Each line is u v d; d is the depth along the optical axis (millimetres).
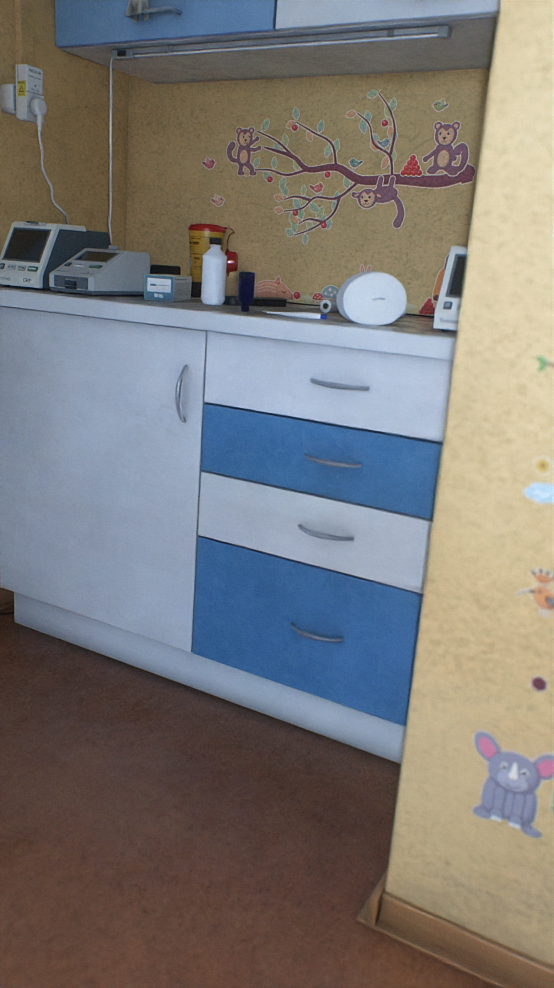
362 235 2059
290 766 1627
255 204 2188
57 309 1778
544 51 908
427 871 1206
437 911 1212
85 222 2262
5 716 1728
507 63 929
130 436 1776
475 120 1870
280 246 2177
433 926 1207
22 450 1949
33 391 1892
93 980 1118
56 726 1706
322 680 1658
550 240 945
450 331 1534
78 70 2134
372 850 1408
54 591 1995
